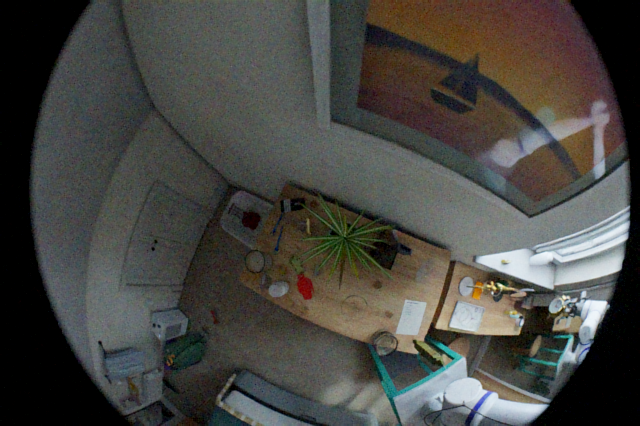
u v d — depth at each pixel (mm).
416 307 542
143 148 715
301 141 429
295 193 726
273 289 498
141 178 757
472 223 390
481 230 394
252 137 526
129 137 567
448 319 649
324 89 227
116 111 348
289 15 154
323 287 588
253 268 562
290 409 724
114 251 553
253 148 606
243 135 541
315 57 184
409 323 520
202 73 308
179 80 360
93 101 170
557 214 161
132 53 250
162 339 774
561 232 173
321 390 998
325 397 960
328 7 121
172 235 1165
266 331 1245
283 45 201
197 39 210
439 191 352
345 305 561
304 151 469
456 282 723
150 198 860
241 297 1360
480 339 1049
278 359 1134
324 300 570
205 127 627
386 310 547
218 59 256
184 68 303
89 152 247
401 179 385
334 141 373
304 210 698
